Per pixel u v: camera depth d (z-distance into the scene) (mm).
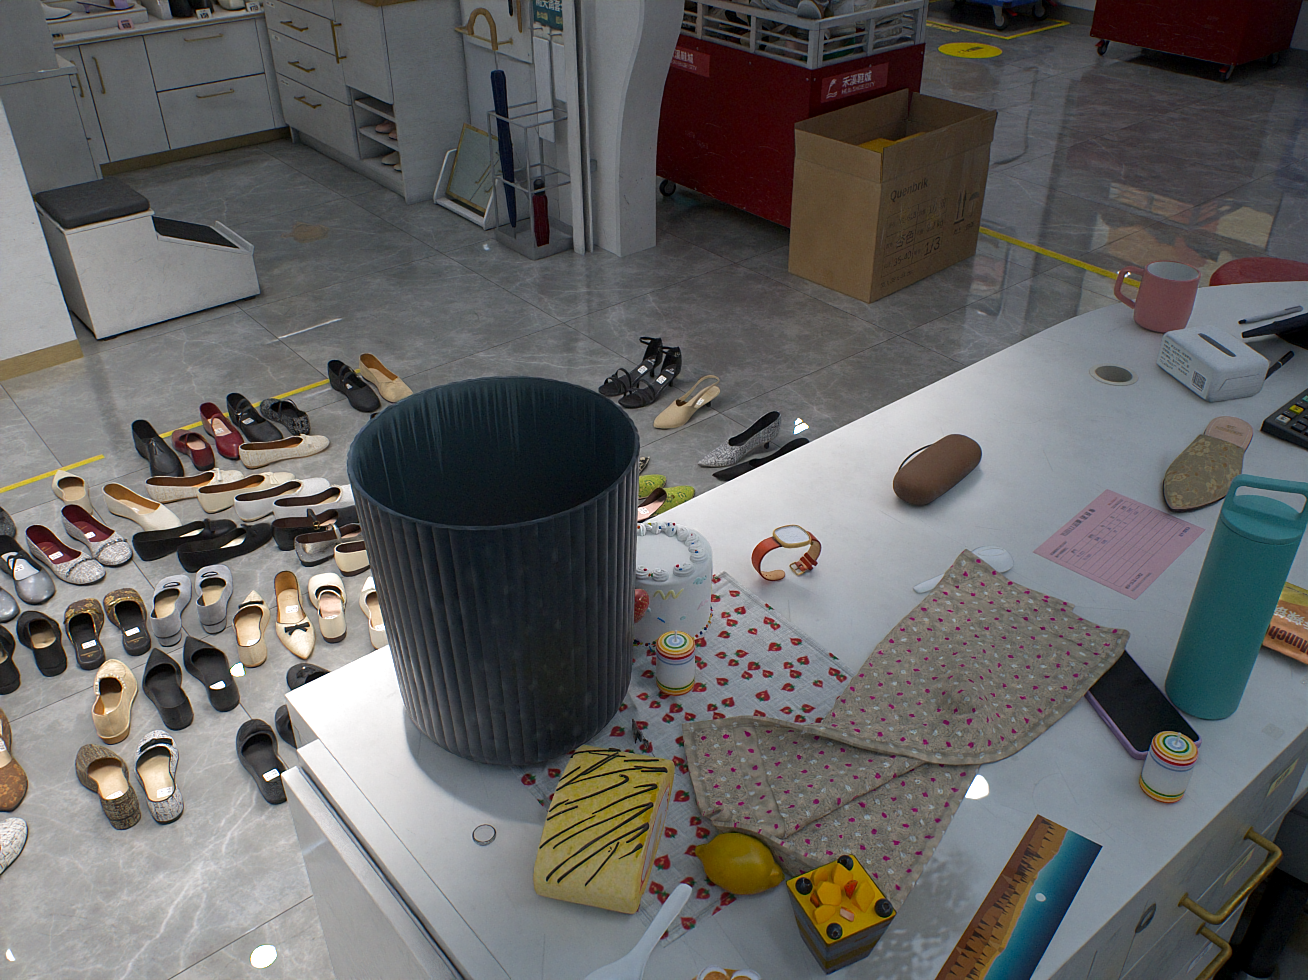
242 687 2508
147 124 5218
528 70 4484
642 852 967
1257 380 1692
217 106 5379
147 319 3943
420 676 1044
